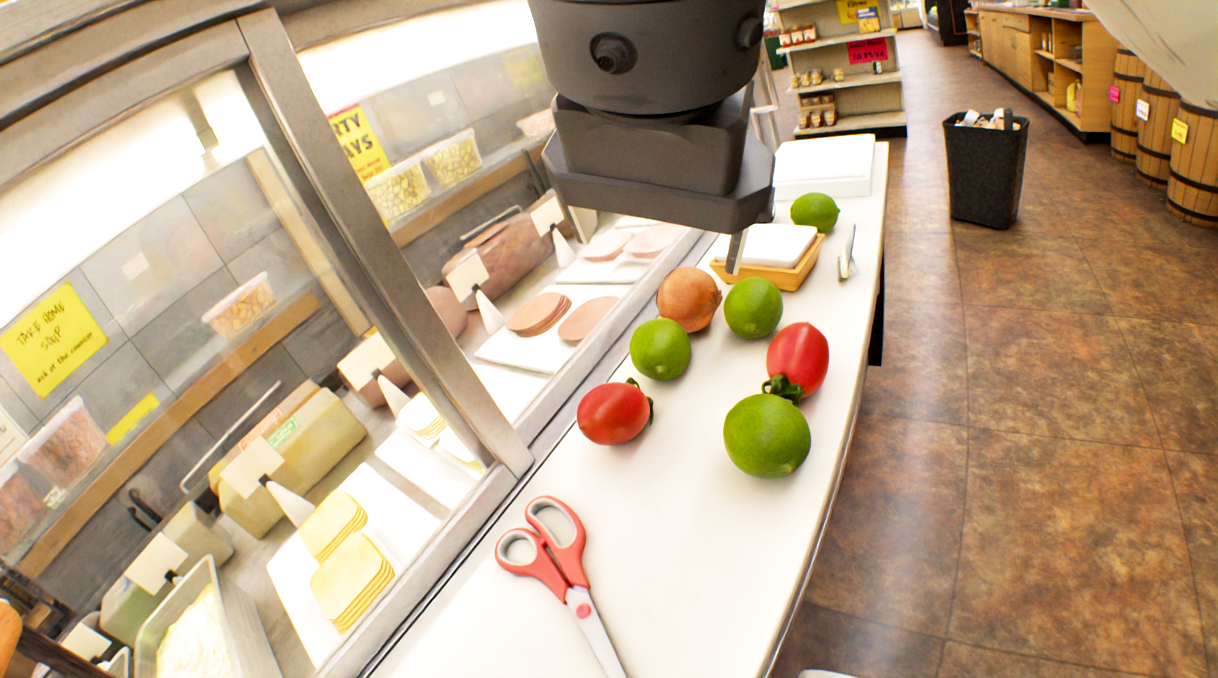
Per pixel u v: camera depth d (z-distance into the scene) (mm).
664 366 413
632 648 242
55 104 108
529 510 355
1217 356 616
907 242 1763
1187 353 693
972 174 1538
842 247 528
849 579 826
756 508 295
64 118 114
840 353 384
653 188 196
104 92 128
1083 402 825
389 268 286
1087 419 786
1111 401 773
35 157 106
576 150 191
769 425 284
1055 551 620
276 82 205
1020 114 2553
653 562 290
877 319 1037
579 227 270
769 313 412
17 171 99
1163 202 1151
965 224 1696
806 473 301
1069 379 899
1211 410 551
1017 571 642
